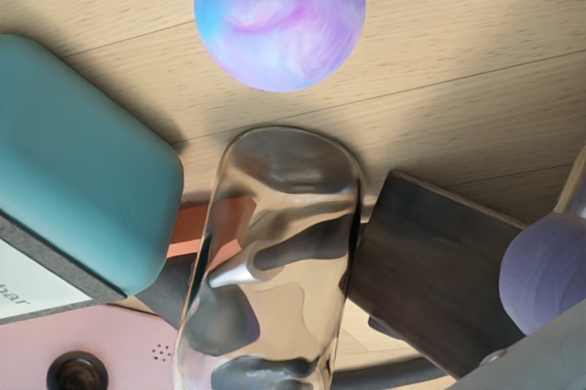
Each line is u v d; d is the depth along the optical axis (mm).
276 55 307
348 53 317
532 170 392
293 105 386
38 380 491
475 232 337
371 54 361
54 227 371
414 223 372
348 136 394
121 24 369
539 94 362
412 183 383
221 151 412
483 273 326
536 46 346
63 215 370
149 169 394
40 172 365
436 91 369
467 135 383
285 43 305
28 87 367
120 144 387
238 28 306
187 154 416
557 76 355
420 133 386
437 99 372
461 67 359
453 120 378
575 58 348
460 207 350
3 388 488
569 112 366
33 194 364
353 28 312
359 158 402
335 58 313
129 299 504
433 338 338
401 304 361
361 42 357
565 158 384
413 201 378
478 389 101
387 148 395
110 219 380
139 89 392
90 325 503
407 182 387
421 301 351
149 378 498
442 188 407
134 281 389
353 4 310
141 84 390
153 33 370
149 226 390
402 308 360
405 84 369
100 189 379
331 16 306
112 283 389
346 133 393
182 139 410
